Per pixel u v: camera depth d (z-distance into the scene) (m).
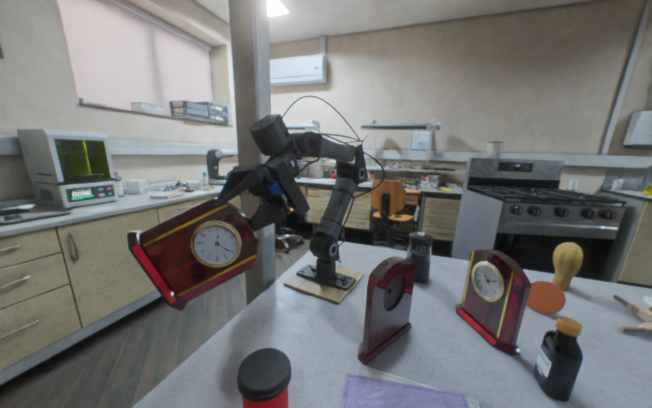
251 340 0.545
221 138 3.128
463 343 0.554
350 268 0.895
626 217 2.313
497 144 2.612
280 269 2.567
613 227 1.626
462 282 0.819
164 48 2.565
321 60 3.179
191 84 2.905
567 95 2.596
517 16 2.591
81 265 1.411
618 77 2.438
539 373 0.455
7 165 1.521
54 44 1.653
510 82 2.733
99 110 1.921
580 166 2.689
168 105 2.673
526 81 2.684
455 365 0.495
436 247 3.299
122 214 1.581
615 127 2.526
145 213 1.717
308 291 0.725
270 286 0.762
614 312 0.682
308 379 0.456
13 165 1.543
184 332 1.655
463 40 2.791
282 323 0.601
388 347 0.536
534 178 2.132
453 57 2.858
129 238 0.437
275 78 3.499
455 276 0.858
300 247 3.165
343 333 0.574
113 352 1.479
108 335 1.610
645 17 2.274
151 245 0.444
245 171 0.457
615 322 0.640
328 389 0.438
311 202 3.225
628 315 0.670
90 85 2.035
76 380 1.297
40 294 1.268
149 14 2.368
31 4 1.539
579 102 2.576
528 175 2.146
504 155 2.853
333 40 3.261
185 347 1.531
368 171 3.493
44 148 1.427
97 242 1.471
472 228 2.073
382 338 0.521
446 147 3.090
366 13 2.705
